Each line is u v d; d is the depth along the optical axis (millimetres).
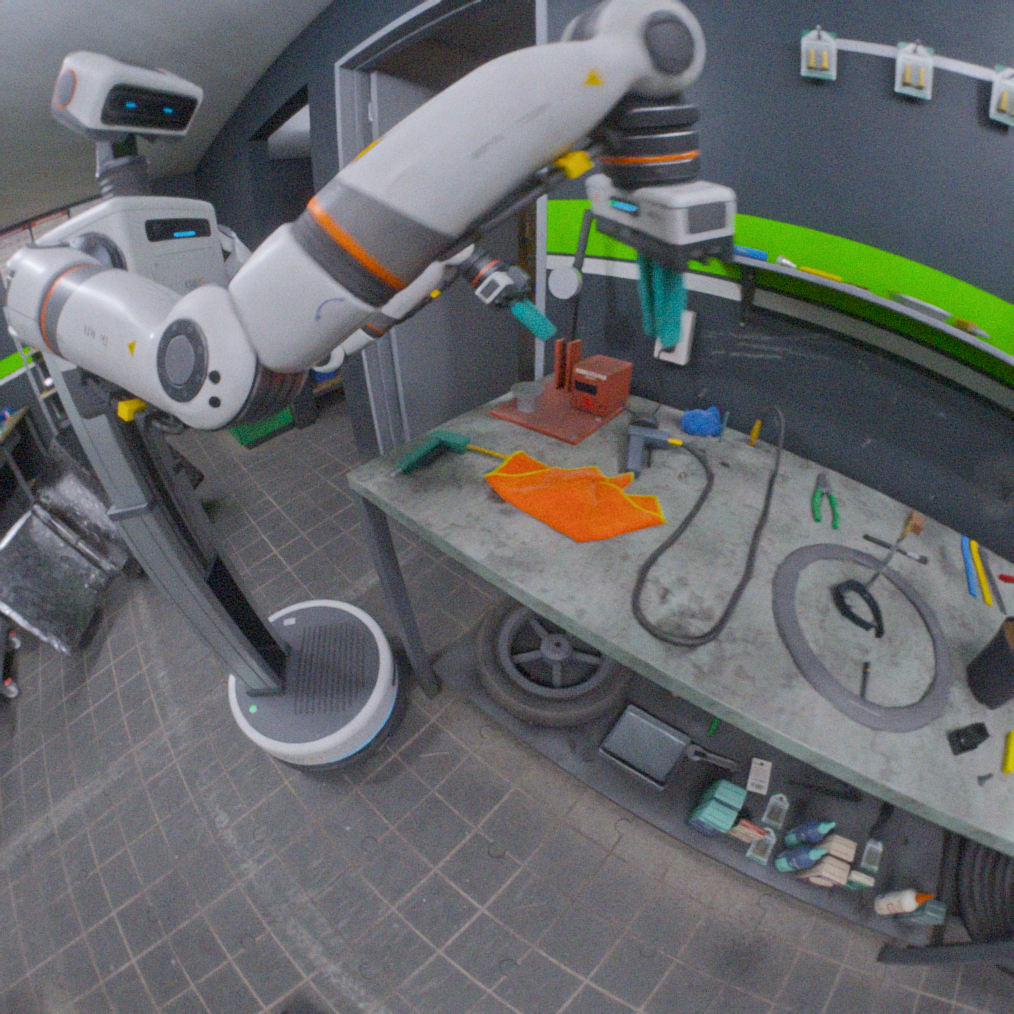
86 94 139
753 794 752
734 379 773
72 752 779
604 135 155
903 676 327
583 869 777
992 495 445
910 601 415
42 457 2085
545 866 789
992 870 330
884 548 508
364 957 556
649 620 439
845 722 304
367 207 146
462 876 766
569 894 723
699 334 775
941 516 549
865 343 542
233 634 756
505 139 139
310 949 545
